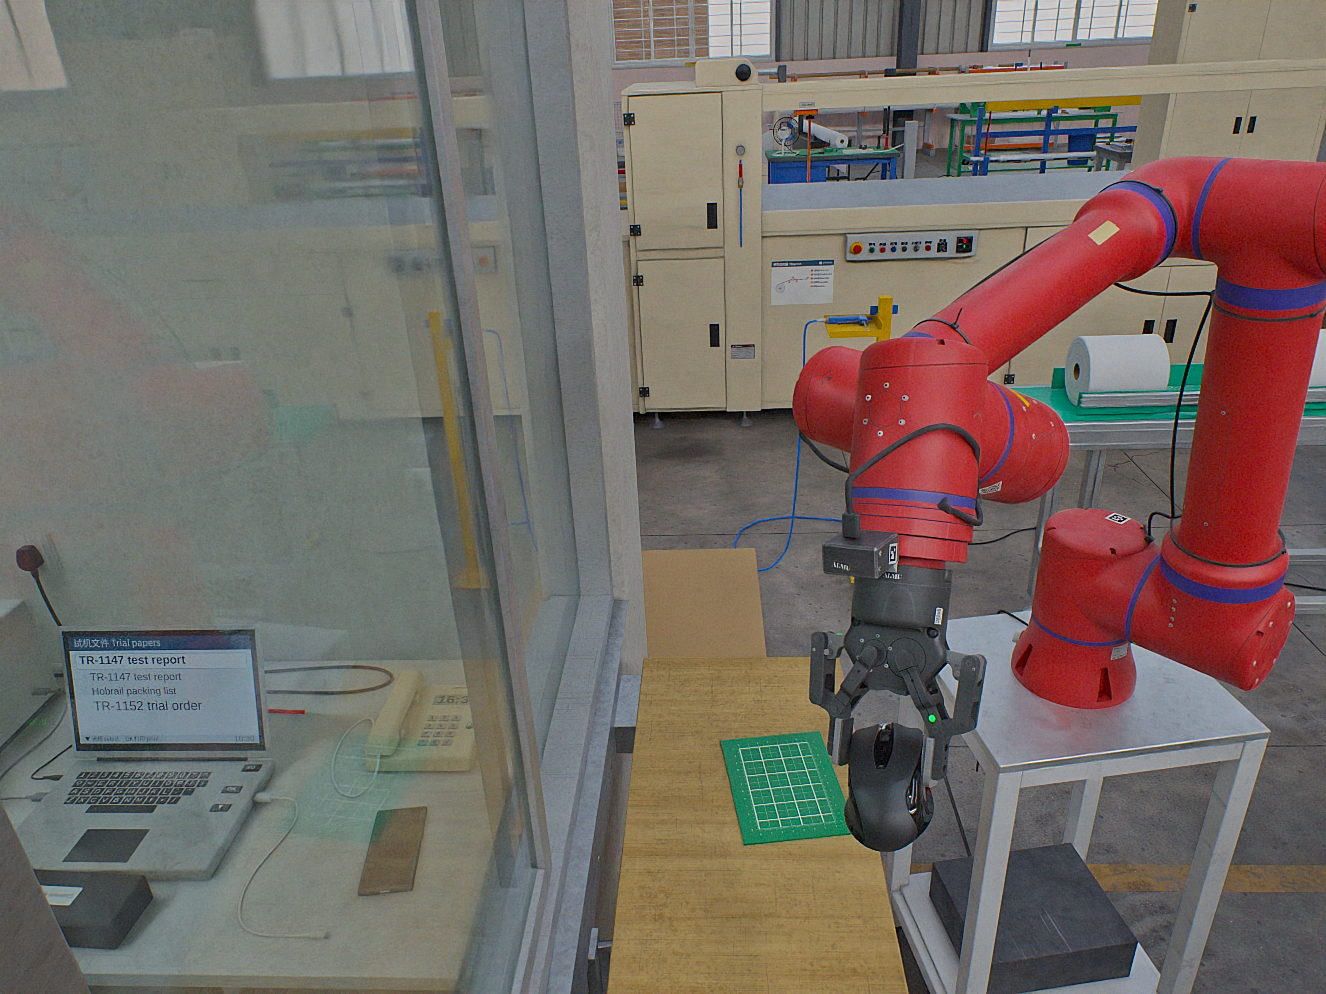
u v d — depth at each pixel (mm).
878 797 708
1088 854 2298
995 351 965
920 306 4581
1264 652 1349
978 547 3667
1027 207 4331
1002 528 3796
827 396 911
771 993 913
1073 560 1479
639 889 1031
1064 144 15283
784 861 1058
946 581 737
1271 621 1318
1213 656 1353
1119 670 1546
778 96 4159
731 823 1112
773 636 3187
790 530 3489
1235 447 1207
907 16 14391
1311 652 2978
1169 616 1386
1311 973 1989
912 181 4680
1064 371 2824
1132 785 2498
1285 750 2590
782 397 4821
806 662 1390
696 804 1142
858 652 757
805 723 1267
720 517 3992
